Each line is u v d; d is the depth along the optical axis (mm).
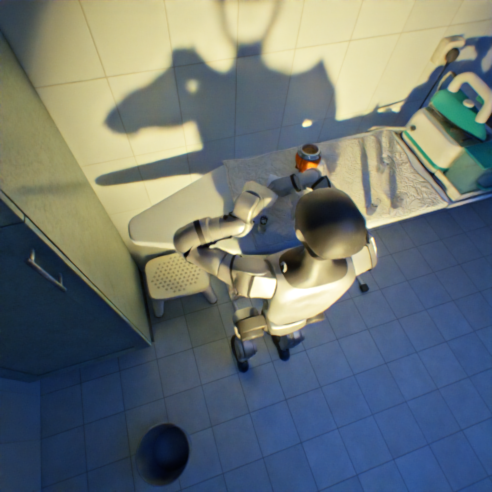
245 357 1319
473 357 1701
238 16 850
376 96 1260
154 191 1332
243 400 1563
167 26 818
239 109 1109
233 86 1025
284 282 663
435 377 1643
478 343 1739
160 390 1574
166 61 892
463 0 1017
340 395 1587
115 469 1408
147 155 1157
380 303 1840
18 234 612
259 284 670
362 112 1314
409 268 1962
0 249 633
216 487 1386
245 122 1167
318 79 1104
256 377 1618
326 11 911
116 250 1338
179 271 1664
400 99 1318
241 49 929
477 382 1637
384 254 2008
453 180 1106
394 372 1650
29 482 1302
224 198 1056
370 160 1164
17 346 1089
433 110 1162
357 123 1362
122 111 980
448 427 1529
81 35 776
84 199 1045
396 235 2084
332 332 1746
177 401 1552
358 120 1348
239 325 1052
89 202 1100
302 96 1146
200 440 1473
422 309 1829
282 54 983
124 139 1069
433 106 1160
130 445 1455
